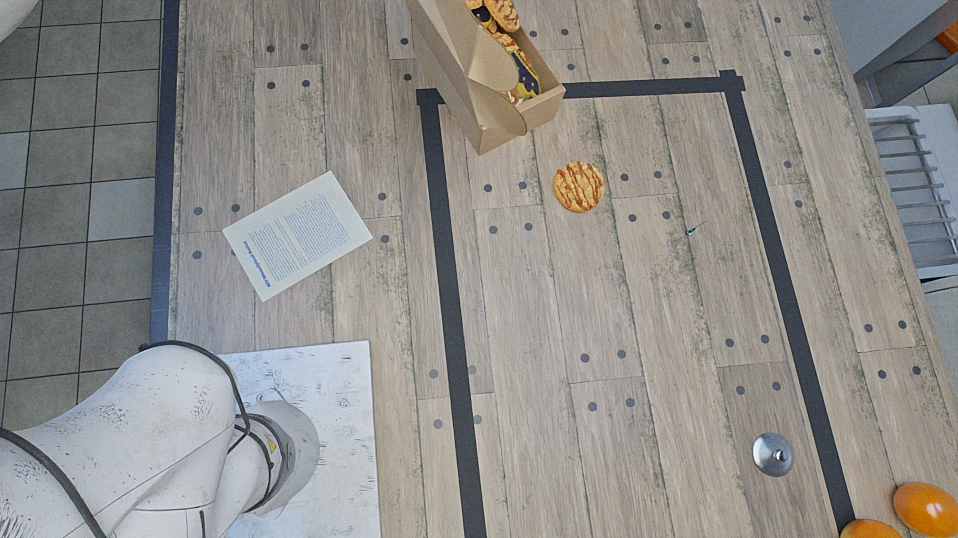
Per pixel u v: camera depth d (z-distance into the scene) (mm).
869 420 835
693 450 810
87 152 1637
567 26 994
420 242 872
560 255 879
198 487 423
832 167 947
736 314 868
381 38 967
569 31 992
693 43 999
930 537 744
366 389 792
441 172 906
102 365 1480
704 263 888
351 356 804
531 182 910
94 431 352
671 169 929
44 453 298
